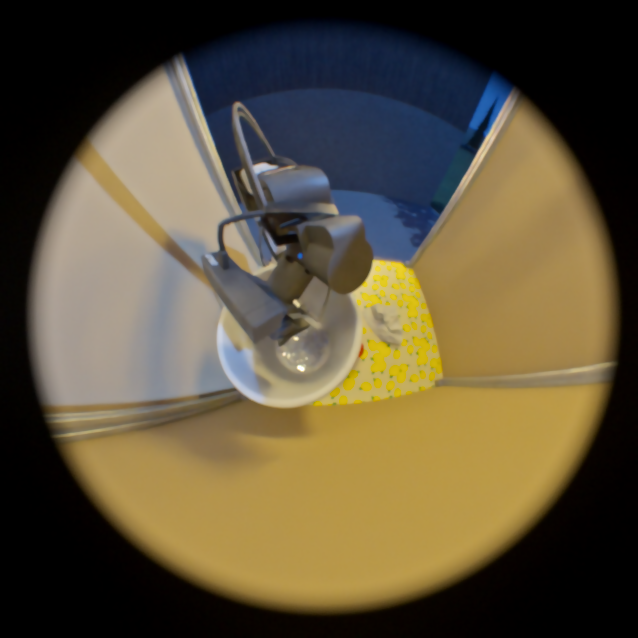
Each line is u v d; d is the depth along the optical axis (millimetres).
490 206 154
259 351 344
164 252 149
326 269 101
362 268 118
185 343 218
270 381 257
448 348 409
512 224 112
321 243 102
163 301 162
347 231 87
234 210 331
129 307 91
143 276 113
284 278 156
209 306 308
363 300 556
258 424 222
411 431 163
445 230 365
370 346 480
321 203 109
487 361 230
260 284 124
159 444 60
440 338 460
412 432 159
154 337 139
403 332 501
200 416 183
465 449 71
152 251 121
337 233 85
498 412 93
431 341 483
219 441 127
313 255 114
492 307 224
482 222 201
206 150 131
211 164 172
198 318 265
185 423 135
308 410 345
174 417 129
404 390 411
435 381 408
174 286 187
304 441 176
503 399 113
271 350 430
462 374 321
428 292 536
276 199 93
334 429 222
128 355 83
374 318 523
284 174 88
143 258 106
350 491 69
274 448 146
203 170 165
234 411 265
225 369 188
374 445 149
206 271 105
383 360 459
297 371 440
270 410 321
